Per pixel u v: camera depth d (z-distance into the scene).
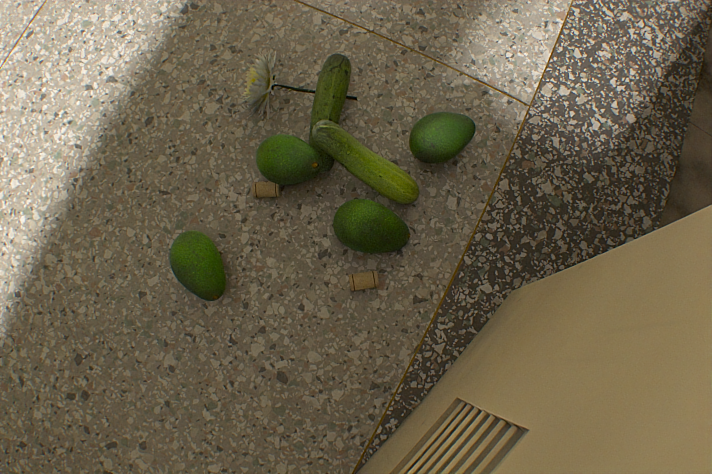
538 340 0.461
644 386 0.230
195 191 0.829
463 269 0.804
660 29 0.887
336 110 0.798
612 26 0.886
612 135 0.845
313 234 0.815
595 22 0.887
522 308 0.623
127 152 0.842
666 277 0.298
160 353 0.781
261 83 0.791
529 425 0.328
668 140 0.844
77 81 0.869
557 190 0.827
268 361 0.780
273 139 0.777
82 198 0.828
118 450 0.752
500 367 0.509
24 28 0.894
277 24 0.884
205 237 0.766
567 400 0.304
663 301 0.278
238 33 0.881
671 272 0.295
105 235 0.816
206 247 0.752
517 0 0.894
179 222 0.819
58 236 0.816
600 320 0.354
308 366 0.778
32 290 0.799
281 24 0.884
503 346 0.565
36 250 0.811
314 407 0.767
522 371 0.434
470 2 0.892
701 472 0.147
